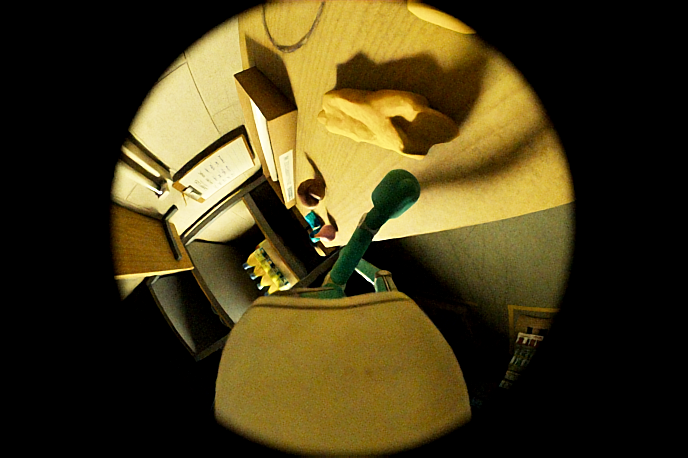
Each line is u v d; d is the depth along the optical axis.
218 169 0.471
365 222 0.104
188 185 0.397
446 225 0.113
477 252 0.992
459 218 0.099
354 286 7.635
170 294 0.597
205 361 1.459
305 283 0.747
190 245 0.643
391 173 0.080
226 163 0.481
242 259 1.370
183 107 0.191
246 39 0.122
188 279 0.889
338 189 0.238
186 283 0.836
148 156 0.186
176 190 0.379
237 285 0.937
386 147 0.104
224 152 0.427
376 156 0.133
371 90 0.089
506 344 0.928
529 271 0.584
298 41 0.086
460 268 1.248
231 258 1.132
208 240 0.910
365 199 0.194
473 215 0.087
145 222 0.279
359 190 0.193
